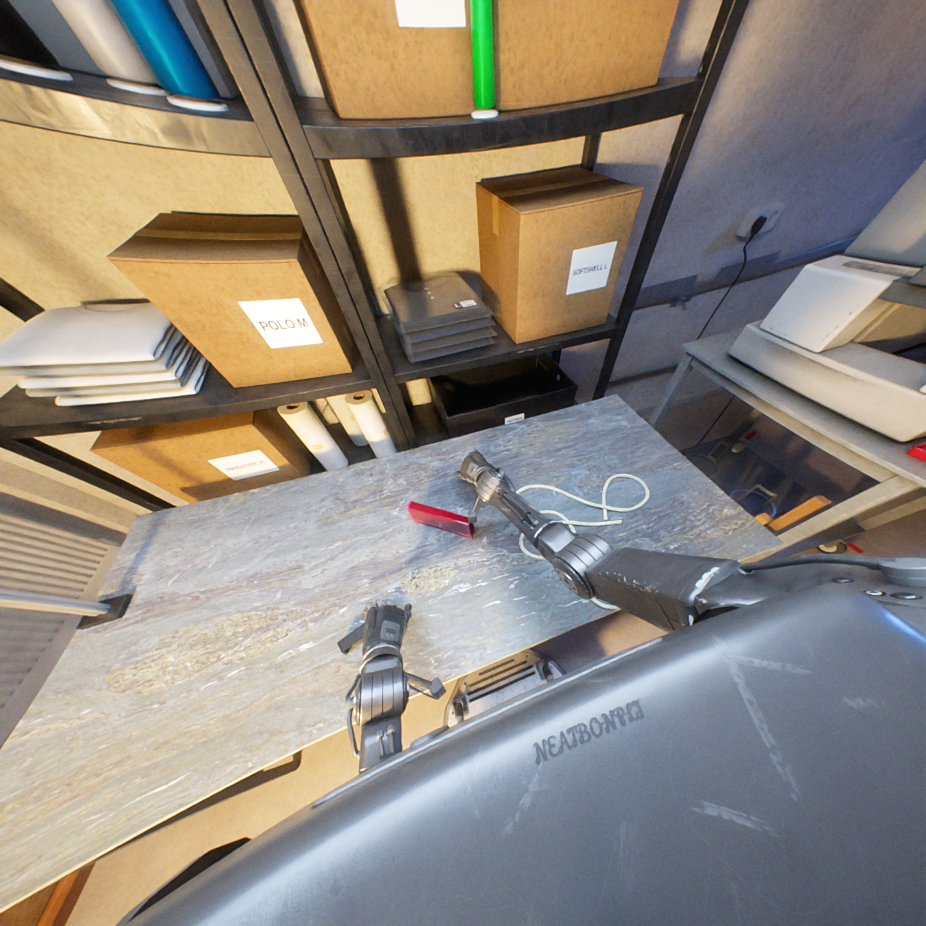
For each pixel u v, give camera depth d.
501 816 0.076
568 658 1.265
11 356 0.727
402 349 0.985
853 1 1.063
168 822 0.720
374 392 1.389
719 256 1.457
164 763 0.556
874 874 0.073
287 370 0.858
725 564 0.252
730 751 0.083
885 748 0.084
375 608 0.537
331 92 0.595
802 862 0.073
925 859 0.075
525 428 1.062
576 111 0.631
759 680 0.092
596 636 1.314
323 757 1.106
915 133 1.409
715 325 1.775
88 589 1.281
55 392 0.775
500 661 1.043
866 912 0.071
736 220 1.364
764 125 1.167
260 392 0.851
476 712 0.959
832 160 1.347
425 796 0.079
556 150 0.994
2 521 1.168
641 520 0.818
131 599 0.730
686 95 0.680
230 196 0.868
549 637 0.647
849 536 1.407
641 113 0.669
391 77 0.585
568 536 0.492
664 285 1.415
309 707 0.587
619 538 0.787
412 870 0.072
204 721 0.585
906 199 0.799
